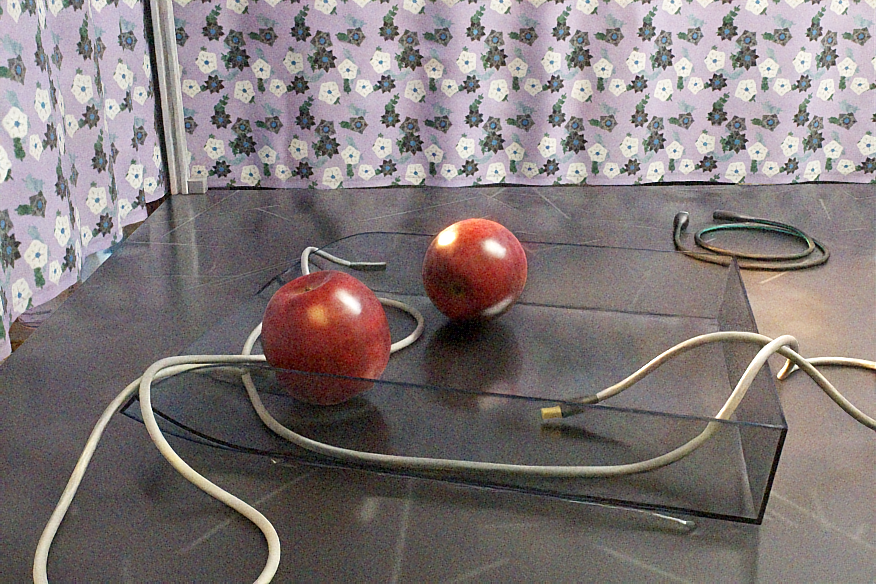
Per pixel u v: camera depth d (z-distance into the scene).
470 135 1.030
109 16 0.817
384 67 0.999
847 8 1.011
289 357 0.460
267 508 0.411
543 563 0.373
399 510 0.410
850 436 0.478
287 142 1.019
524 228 0.873
